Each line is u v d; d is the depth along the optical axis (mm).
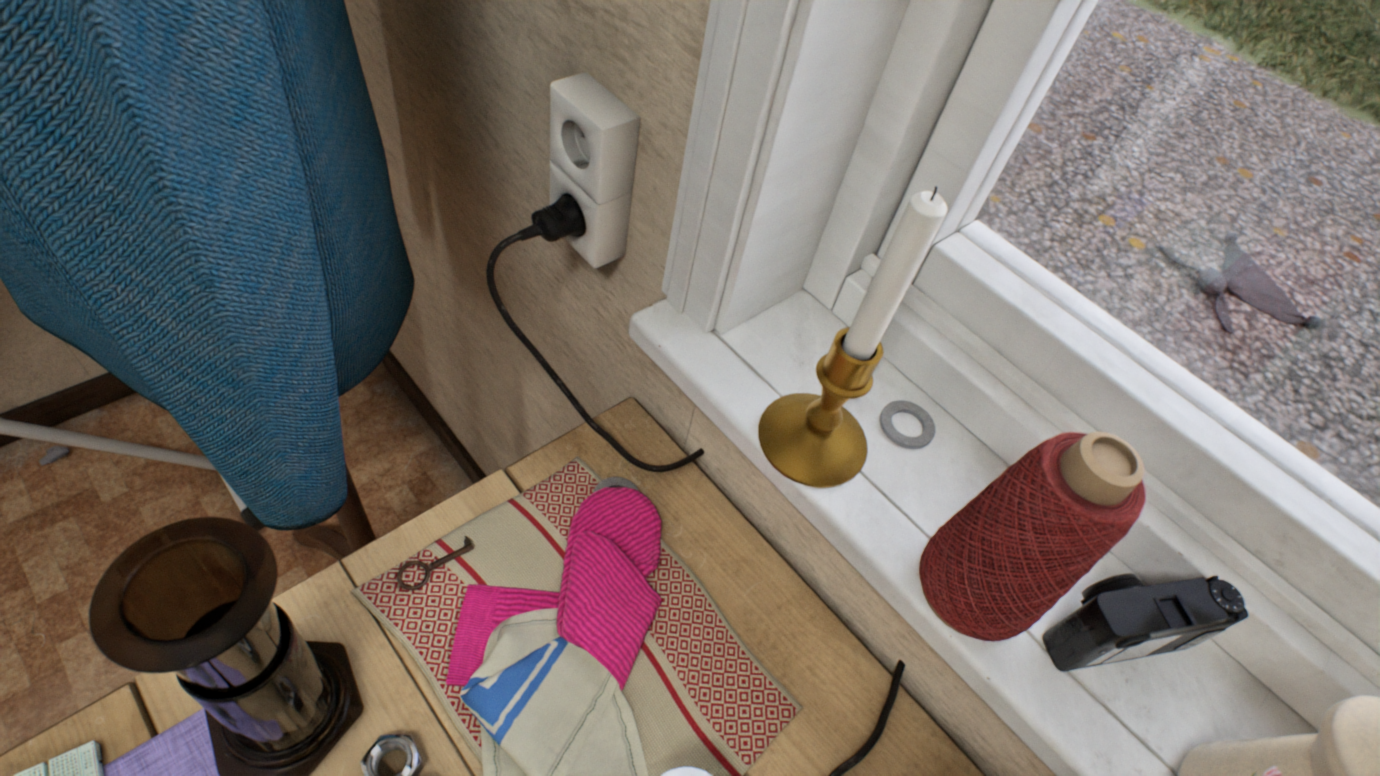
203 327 422
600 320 784
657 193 605
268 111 386
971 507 457
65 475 1404
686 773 483
